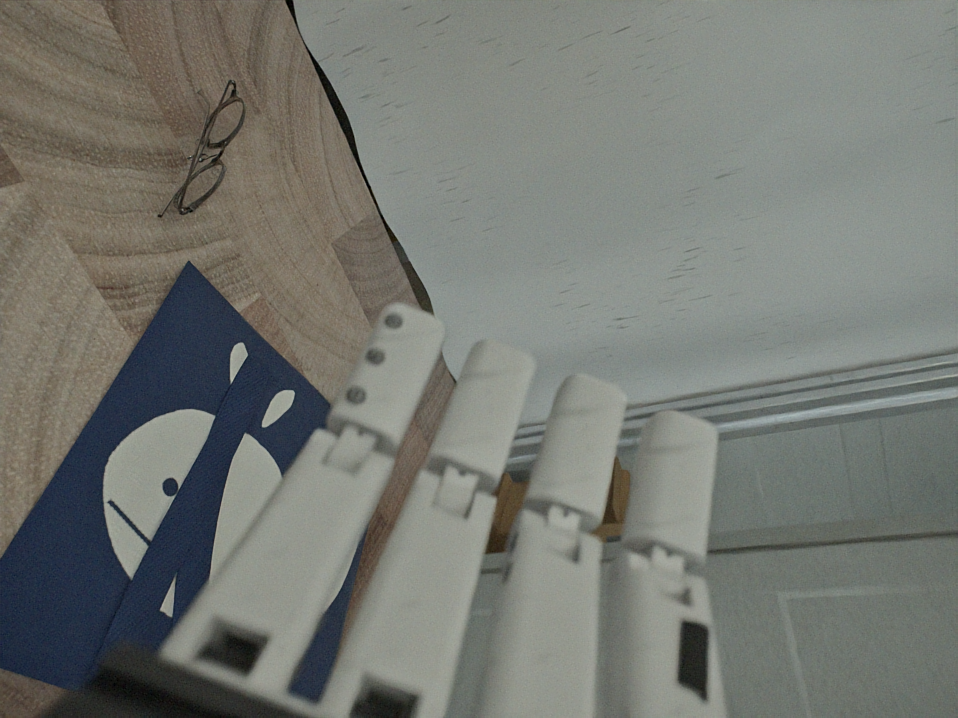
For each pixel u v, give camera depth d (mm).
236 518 434
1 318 327
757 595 1325
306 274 576
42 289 349
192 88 491
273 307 524
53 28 391
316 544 90
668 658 94
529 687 83
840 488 2450
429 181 704
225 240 489
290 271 555
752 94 588
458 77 660
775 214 656
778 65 574
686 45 587
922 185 610
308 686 464
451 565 95
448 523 102
